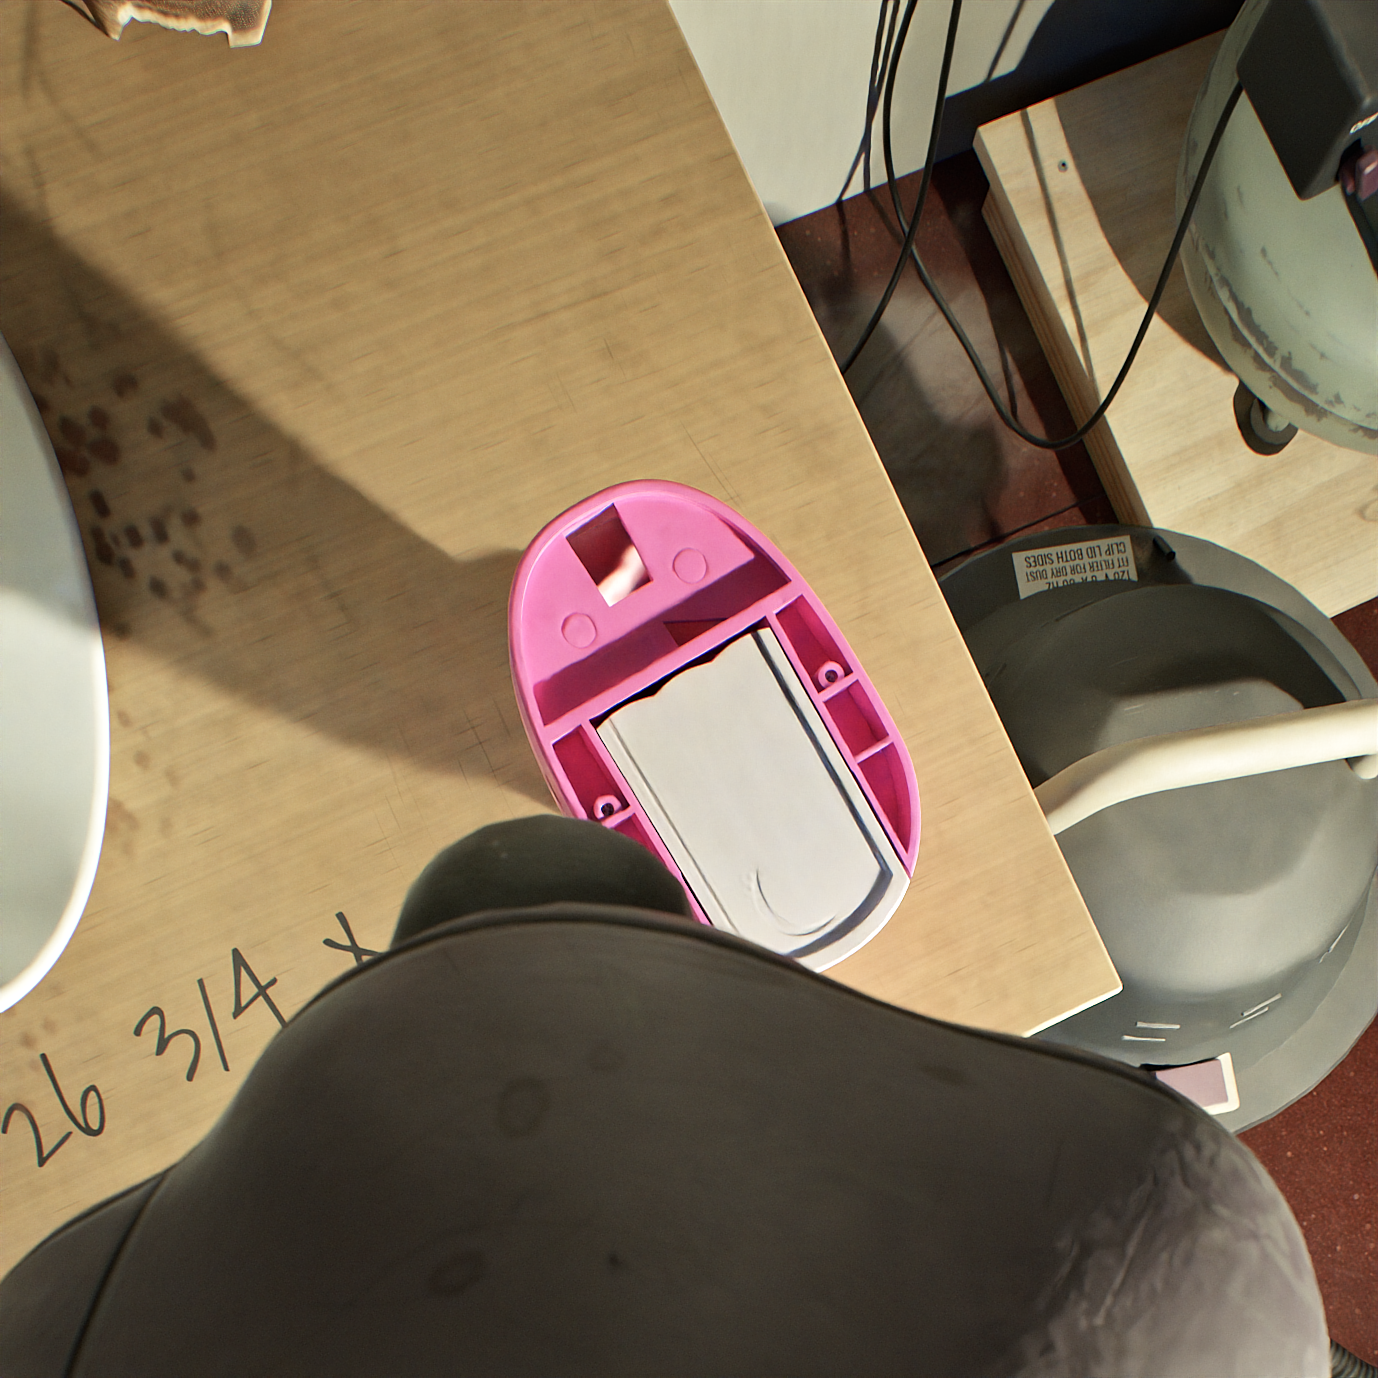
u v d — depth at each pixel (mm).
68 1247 75
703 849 237
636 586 255
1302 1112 1220
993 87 1088
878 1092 66
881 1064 68
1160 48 1137
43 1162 278
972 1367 58
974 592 776
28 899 262
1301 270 907
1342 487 1092
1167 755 607
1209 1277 69
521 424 285
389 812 284
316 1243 61
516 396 285
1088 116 1054
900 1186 62
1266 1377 70
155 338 275
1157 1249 67
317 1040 67
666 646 231
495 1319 57
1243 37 903
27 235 271
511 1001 65
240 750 280
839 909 244
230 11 267
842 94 1018
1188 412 1073
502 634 286
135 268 274
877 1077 67
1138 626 674
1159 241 1065
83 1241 74
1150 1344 64
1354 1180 1229
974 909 302
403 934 79
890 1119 65
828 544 294
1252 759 615
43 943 256
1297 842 676
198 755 279
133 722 277
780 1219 59
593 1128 60
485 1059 63
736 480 291
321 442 280
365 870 284
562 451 286
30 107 270
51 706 270
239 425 278
